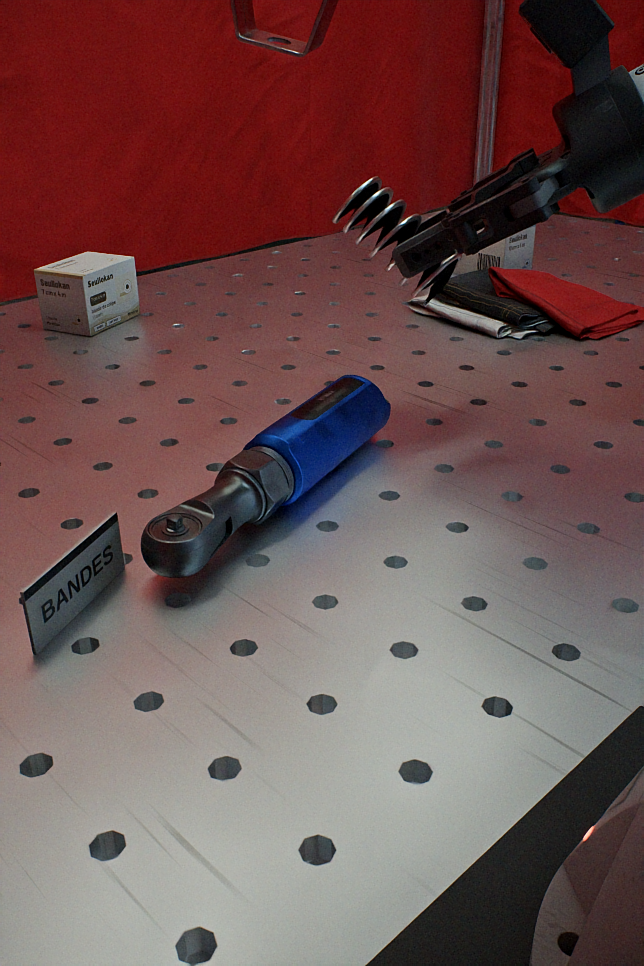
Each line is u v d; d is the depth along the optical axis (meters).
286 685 0.371
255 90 1.011
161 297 0.892
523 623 0.408
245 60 0.986
